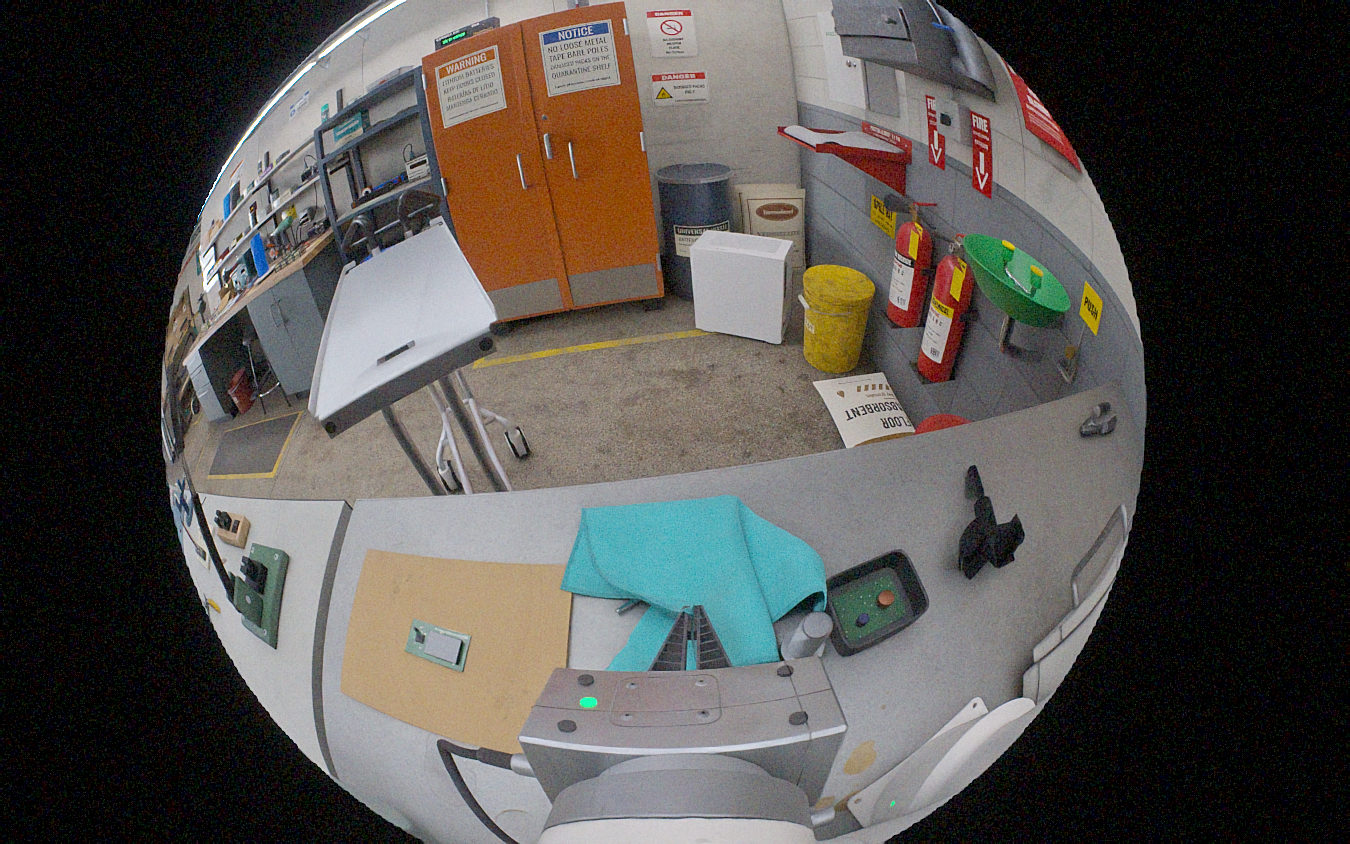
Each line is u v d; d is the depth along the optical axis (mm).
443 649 278
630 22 1566
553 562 346
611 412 1799
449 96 1383
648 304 2288
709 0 1454
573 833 55
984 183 775
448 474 1507
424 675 263
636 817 61
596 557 326
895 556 288
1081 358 520
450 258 861
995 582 259
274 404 2265
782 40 1630
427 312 685
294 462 1791
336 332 718
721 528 325
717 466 1548
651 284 2154
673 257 2232
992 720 118
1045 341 701
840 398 1591
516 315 2207
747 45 1676
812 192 2146
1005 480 329
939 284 1017
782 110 1962
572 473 1595
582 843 50
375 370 580
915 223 1121
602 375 1974
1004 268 639
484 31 1194
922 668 229
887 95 1013
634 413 1781
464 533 373
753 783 73
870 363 1843
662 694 129
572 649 289
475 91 1396
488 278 2052
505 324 2296
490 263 1999
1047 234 578
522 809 180
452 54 1222
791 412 1689
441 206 1806
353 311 773
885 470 370
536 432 1764
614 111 1562
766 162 2193
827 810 69
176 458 2099
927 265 1171
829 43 1053
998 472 338
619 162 1731
